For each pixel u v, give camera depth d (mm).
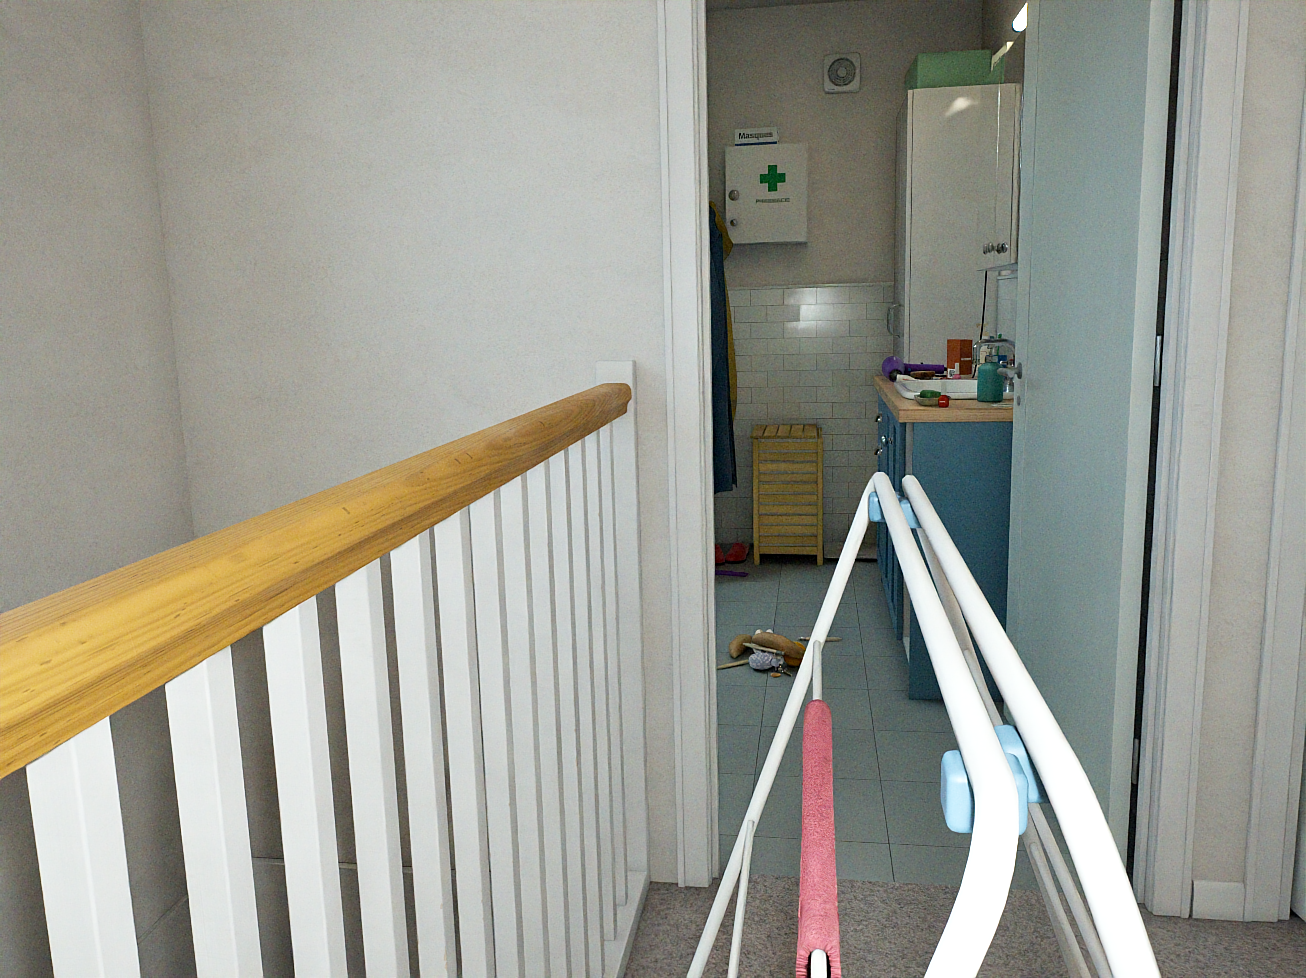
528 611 1270
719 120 4684
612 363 1877
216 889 622
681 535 1936
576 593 1600
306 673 716
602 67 1825
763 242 4611
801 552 4543
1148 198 1821
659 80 1799
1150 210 1824
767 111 4646
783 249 4737
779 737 940
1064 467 2281
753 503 4536
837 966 477
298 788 728
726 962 1817
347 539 739
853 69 4518
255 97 1932
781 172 4547
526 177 1879
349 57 1891
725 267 4792
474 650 1069
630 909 1912
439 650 2066
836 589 907
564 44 1828
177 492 2053
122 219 1890
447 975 991
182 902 2050
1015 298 3659
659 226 1857
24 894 1656
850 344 4756
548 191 1877
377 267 1951
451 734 1067
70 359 1758
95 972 511
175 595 544
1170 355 1786
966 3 4444
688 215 1834
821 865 542
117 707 509
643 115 1828
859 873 2088
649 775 2042
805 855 560
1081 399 2161
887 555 3693
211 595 573
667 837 2059
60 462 1735
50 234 1712
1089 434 2114
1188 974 1752
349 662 827
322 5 1883
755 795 954
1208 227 1707
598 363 1881
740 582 4297
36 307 1681
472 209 1904
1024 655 2624
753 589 4186
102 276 1837
